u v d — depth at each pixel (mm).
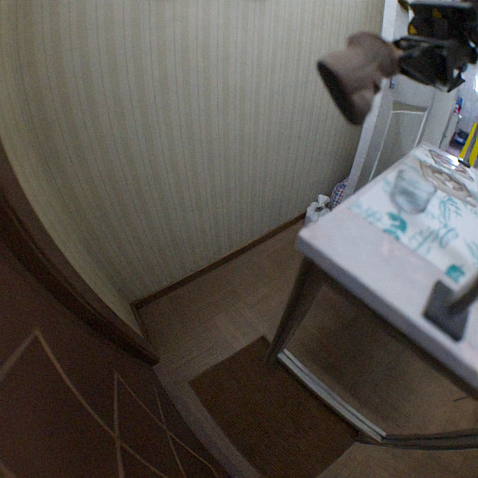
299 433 502
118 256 681
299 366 553
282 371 703
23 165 258
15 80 212
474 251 235
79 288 341
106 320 417
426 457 299
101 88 384
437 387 547
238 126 725
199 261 996
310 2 547
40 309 211
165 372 665
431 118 1727
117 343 473
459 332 136
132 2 291
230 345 789
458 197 352
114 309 560
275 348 587
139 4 304
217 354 754
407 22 404
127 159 538
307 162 1119
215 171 775
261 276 1071
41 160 364
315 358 748
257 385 657
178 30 409
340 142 1232
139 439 212
